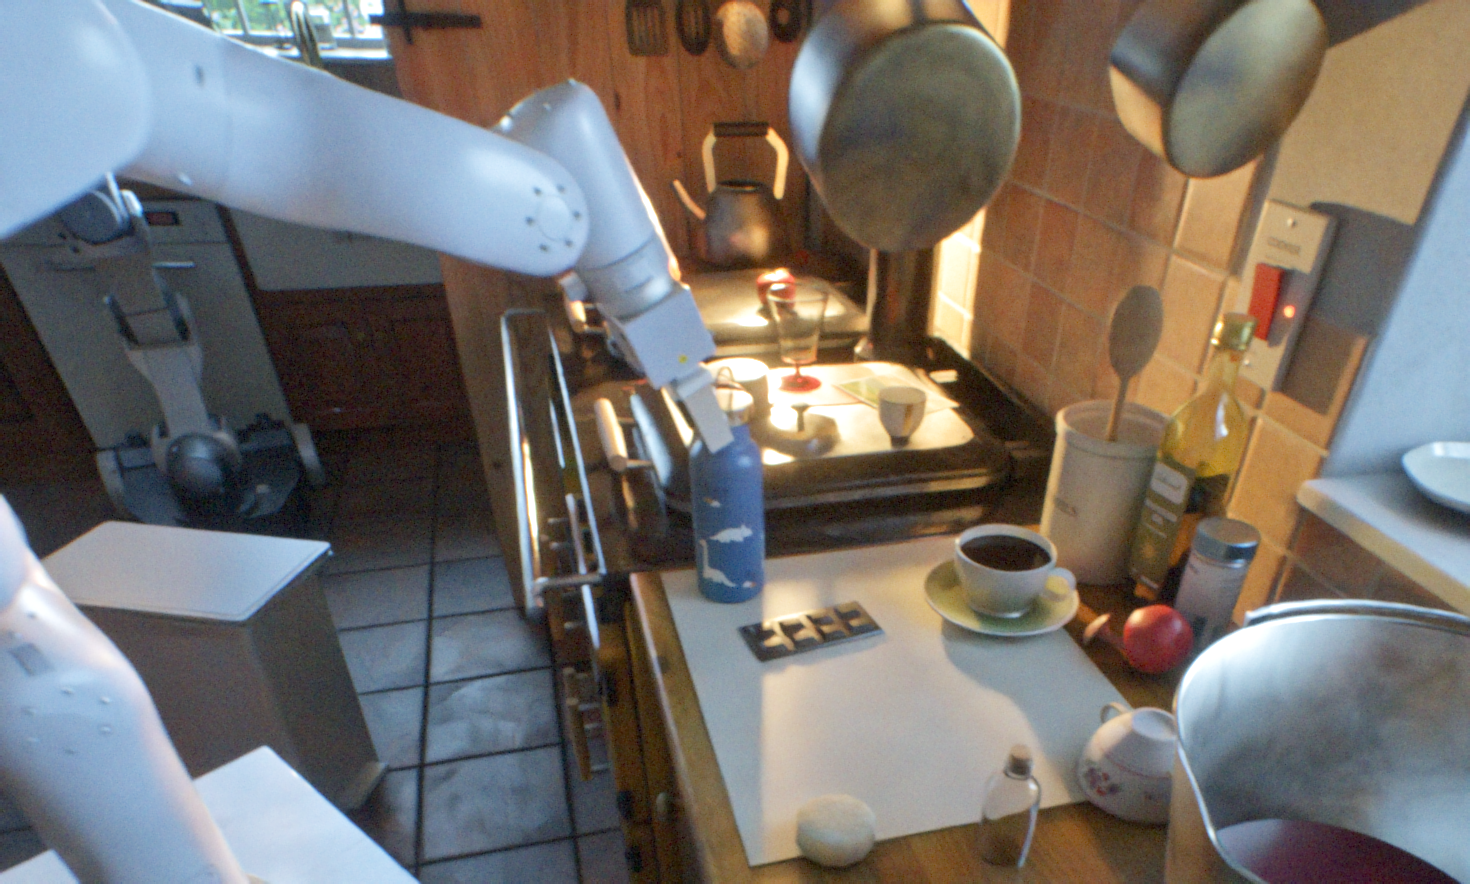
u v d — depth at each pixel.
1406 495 0.822
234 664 1.652
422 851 1.907
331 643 1.850
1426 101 0.702
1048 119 1.170
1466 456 0.848
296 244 2.874
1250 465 0.929
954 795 0.762
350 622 2.535
